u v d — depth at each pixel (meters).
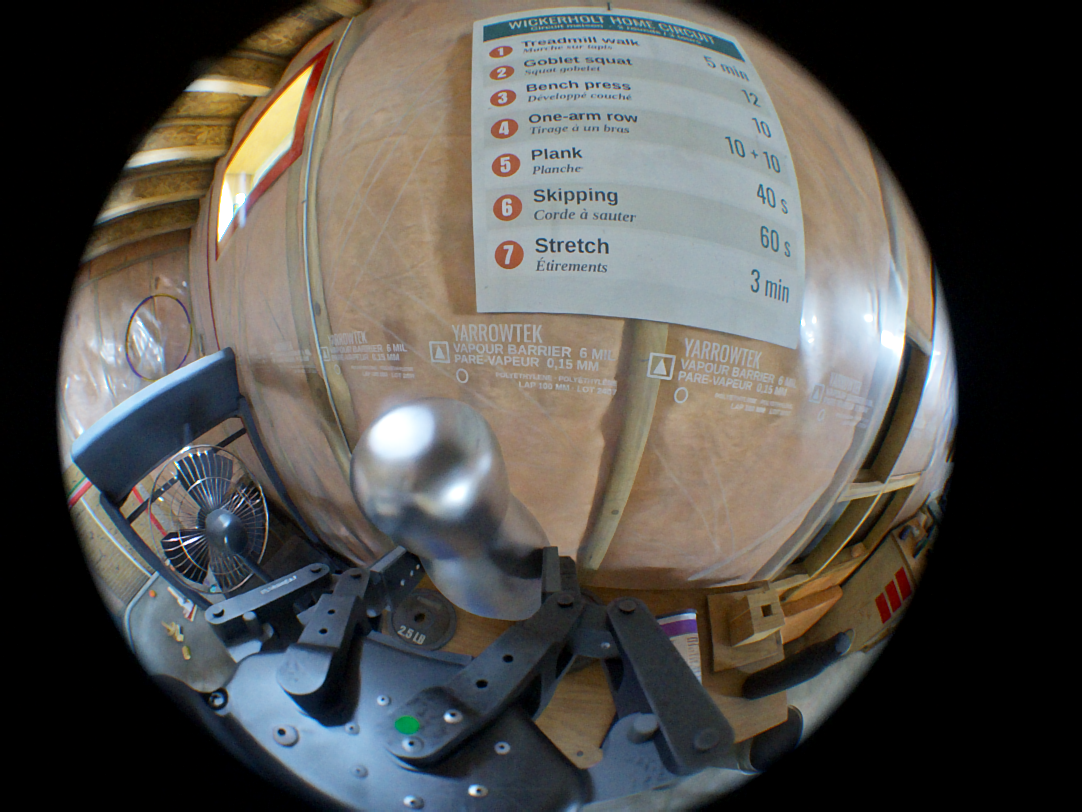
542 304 0.271
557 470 0.393
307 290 0.383
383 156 0.244
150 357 0.554
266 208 0.334
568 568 0.088
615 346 0.296
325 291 0.384
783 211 0.115
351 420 0.539
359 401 0.501
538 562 0.099
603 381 0.308
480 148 0.201
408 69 0.147
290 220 0.332
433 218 0.289
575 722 0.187
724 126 0.092
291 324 0.462
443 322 0.348
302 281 0.397
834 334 0.149
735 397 0.253
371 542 0.870
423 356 0.393
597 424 0.359
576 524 0.441
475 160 0.210
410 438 0.055
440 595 0.453
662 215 0.186
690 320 0.225
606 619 0.052
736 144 0.099
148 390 0.217
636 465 0.347
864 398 0.134
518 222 0.237
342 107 0.186
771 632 0.169
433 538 0.051
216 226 0.422
